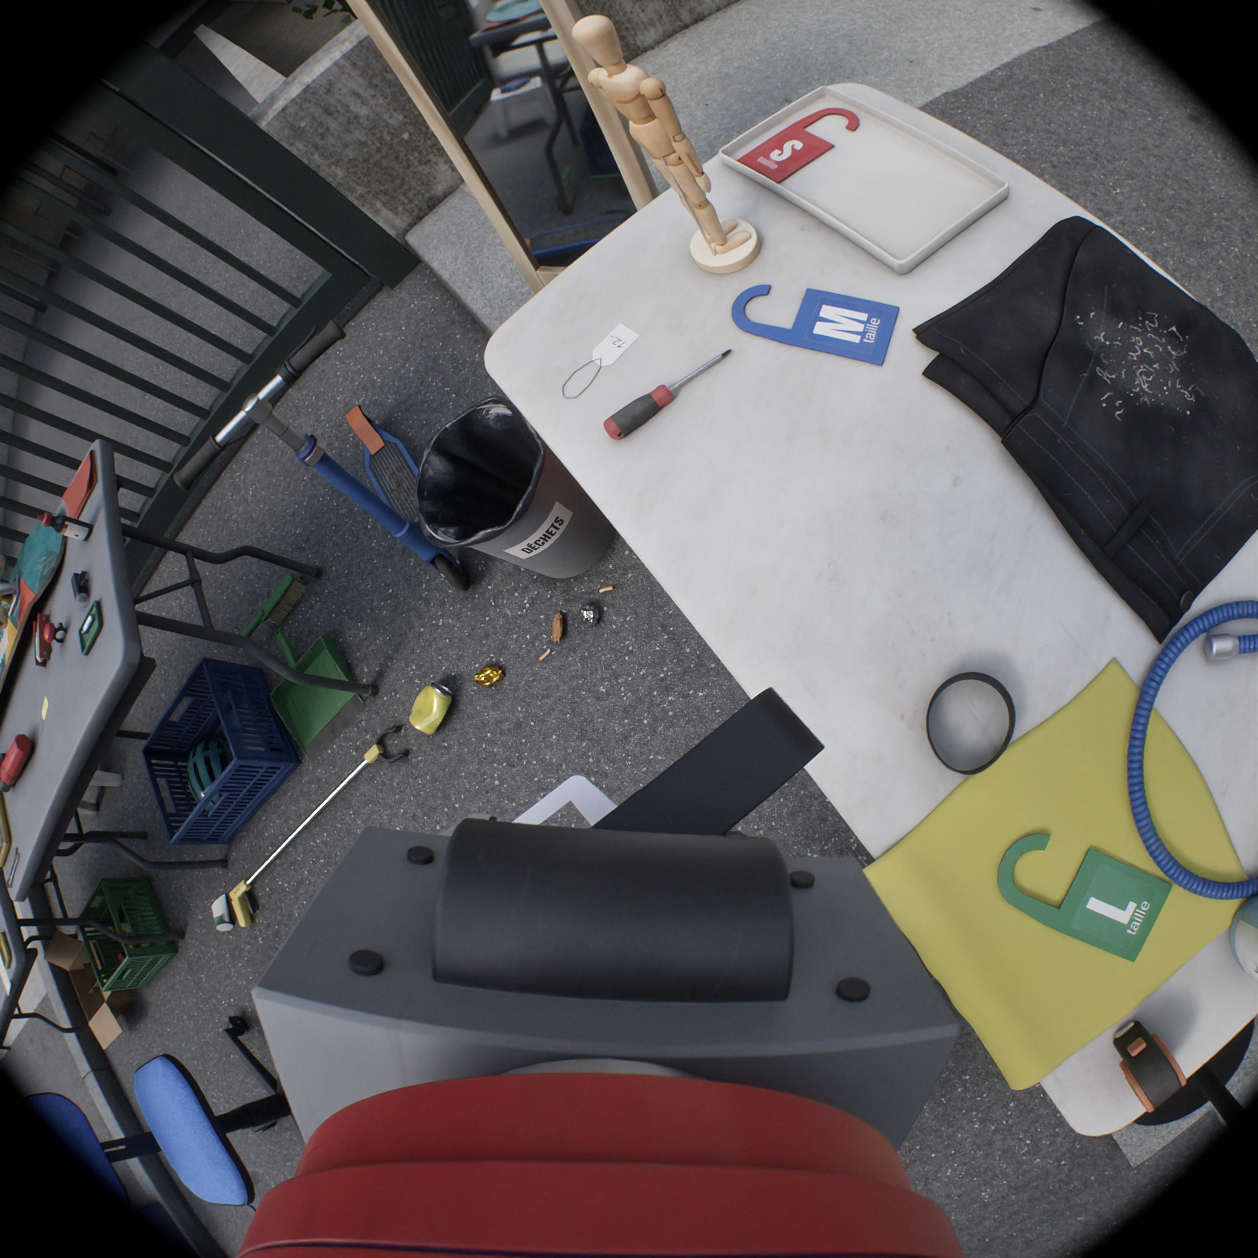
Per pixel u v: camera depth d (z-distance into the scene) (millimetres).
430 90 862
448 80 830
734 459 550
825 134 571
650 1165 50
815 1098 97
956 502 478
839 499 512
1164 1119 675
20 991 1226
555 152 945
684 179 466
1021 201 486
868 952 121
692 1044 95
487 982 104
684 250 606
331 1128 64
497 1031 94
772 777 194
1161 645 401
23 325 1129
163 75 865
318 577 1727
